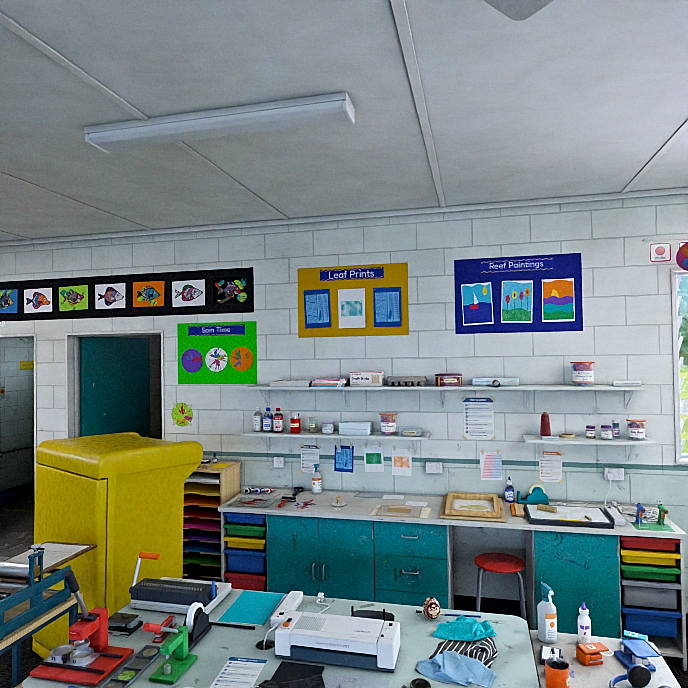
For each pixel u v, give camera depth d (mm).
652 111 2396
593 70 2036
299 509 3628
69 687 1779
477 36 1805
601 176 3284
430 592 3384
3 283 4851
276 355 4221
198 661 2034
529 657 2026
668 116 2450
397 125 2501
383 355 4019
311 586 3569
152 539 3186
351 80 2082
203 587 2452
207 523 4090
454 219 3907
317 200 3701
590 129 2581
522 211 3795
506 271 3813
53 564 2495
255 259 4273
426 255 3952
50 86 2092
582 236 3699
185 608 2397
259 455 4244
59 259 4713
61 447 3241
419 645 2121
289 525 3611
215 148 2744
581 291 3694
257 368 4258
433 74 2047
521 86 2151
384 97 2225
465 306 3878
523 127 2546
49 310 4726
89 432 4855
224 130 2368
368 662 1960
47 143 2646
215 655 2073
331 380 3885
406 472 3965
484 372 3843
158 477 3206
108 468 2952
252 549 4029
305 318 4165
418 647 2107
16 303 4812
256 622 2320
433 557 3383
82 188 3358
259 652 2089
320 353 4136
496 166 3077
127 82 2071
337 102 2185
